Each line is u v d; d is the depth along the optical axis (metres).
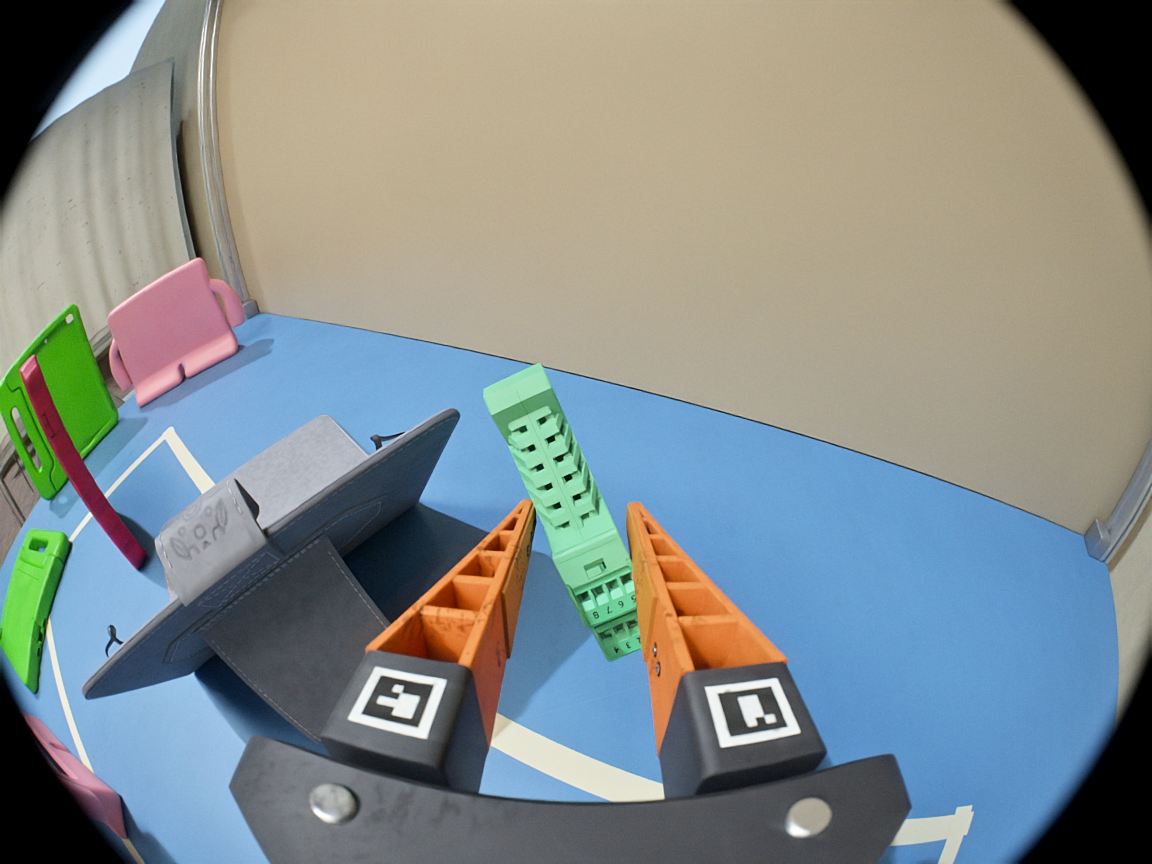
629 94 0.281
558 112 0.316
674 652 0.071
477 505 0.348
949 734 0.150
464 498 0.354
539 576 0.295
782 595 0.270
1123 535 0.137
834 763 0.168
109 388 2.426
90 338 0.679
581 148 0.332
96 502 0.201
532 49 0.279
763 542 0.308
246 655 0.155
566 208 0.377
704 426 0.418
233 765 0.152
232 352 0.612
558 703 0.223
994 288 0.214
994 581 0.233
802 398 0.381
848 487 0.344
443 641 0.083
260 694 0.157
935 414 0.311
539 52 0.279
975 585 0.238
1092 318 0.139
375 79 0.347
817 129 0.232
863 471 0.358
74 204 0.394
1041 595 0.199
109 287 0.712
